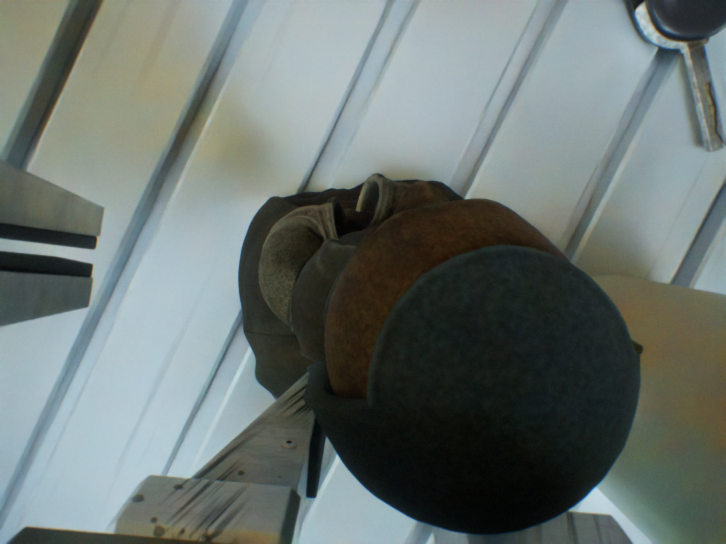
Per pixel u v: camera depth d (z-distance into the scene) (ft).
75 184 0.599
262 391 0.638
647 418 0.385
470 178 0.662
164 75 0.596
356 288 0.173
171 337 0.623
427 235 0.167
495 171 0.636
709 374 0.354
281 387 0.510
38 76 0.587
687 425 0.347
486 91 0.627
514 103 0.633
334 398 0.171
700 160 0.655
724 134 0.625
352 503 0.660
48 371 0.616
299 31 0.603
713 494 0.313
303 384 0.367
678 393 0.367
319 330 0.312
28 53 0.583
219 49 0.612
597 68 0.635
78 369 0.657
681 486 0.340
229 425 0.638
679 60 0.642
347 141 0.658
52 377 0.617
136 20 0.589
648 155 0.649
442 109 0.624
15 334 0.609
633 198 0.653
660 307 0.463
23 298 0.203
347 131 0.657
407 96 0.620
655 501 0.369
